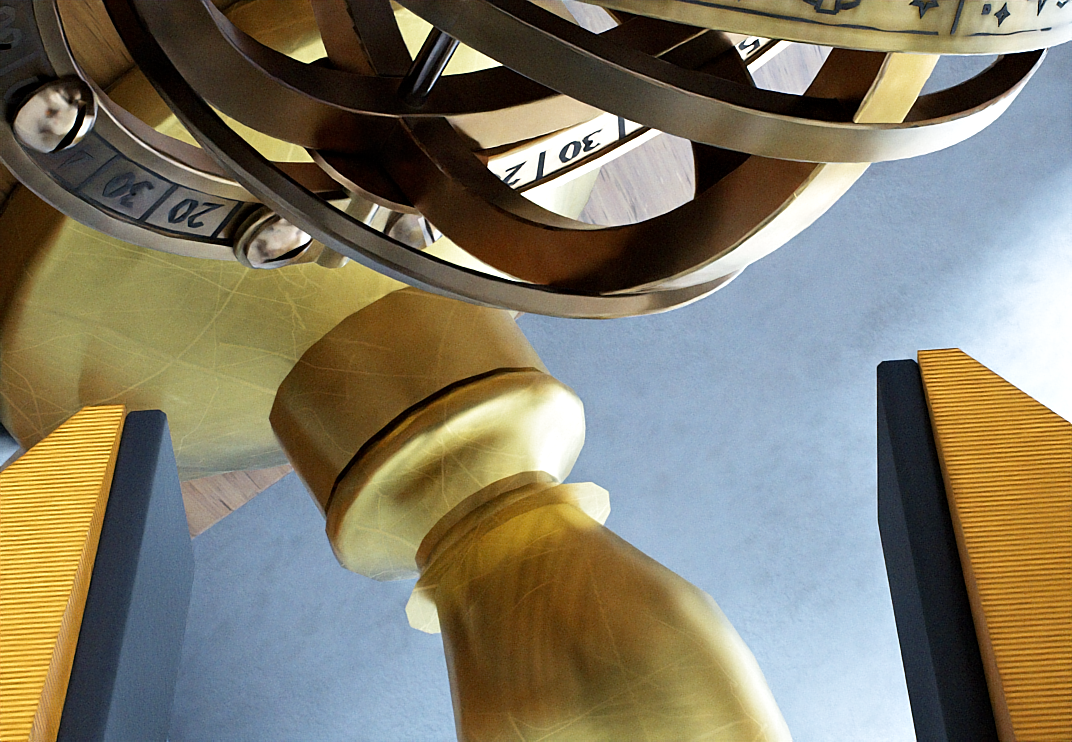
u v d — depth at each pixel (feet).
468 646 1.199
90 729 0.357
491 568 1.207
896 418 0.400
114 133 0.726
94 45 1.173
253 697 2.275
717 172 0.807
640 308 0.727
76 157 0.728
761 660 2.180
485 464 1.231
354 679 2.259
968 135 0.683
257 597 2.308
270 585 2.309
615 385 2.300
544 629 1.170
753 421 2.258
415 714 2.234
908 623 0.388
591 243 0.718
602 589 1.181
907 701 2.138
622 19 0.851
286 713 2.262
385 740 2.232
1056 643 0.342
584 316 0.716
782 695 2.165
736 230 0.672
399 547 1.250
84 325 1.239
